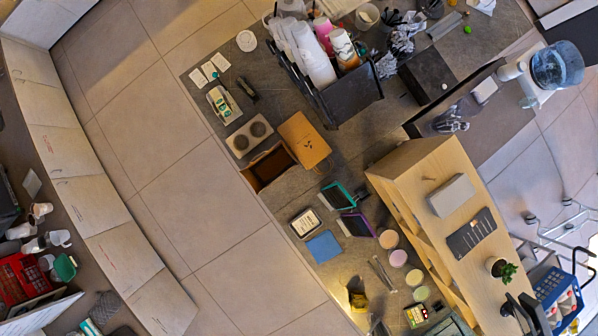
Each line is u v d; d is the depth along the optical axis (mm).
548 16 2345
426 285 1749
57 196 1745
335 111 1325
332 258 1743
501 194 2648
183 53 2607
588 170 2642
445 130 1542
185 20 2597
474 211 1153
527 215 2655
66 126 2287
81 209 1953
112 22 2594
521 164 2639
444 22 1676
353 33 1705
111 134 2627
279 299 2673
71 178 2024
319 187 1731
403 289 1749
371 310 1753
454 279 1161
